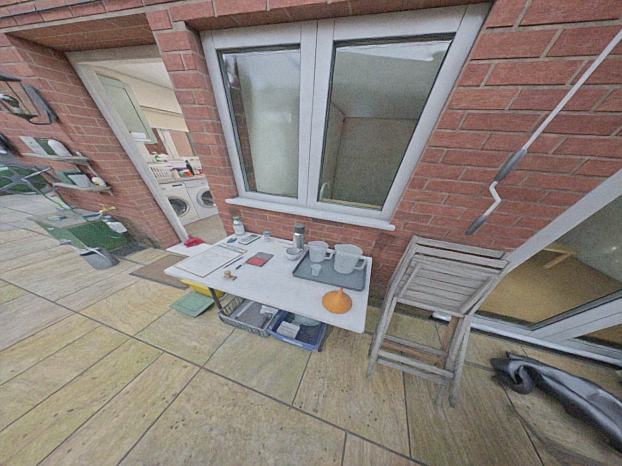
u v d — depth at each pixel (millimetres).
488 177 701
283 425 823
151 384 925
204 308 1299
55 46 1021
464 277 875
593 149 571
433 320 1449
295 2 555
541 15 449
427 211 862
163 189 2233
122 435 761
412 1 510
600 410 854
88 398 859
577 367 1162
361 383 995
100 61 1053
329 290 843
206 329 1219
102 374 949
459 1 498
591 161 589
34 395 855
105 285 1511
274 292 806
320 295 810
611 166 583
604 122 529
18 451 703
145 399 870
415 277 944
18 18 842
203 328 1224
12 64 1026
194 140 990
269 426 816
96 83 1206
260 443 768
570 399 893
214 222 2873
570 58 478
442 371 908
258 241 1229
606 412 913
